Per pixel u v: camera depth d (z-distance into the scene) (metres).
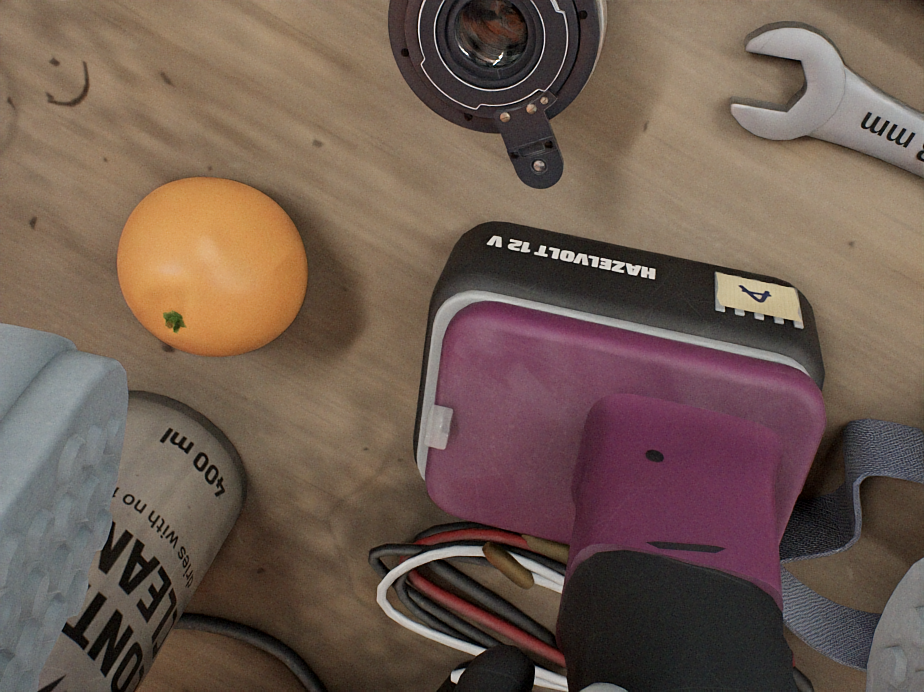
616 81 0.262
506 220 0.286
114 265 0.317
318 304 0.311
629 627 0.190
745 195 0.271
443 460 0.266
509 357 0.247
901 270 0.273
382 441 0.333
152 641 0.291
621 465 0.226
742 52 0.253
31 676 0.061
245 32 0.272
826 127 0.252
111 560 0.284
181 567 0.306
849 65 0.250
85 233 0.313
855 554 0.323
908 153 0.252
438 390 0.257
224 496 0.334
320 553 0.363
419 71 0.229
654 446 0.233
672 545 0.205
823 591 0.332
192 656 0.403
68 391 0.059
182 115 0.288
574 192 0.279
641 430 0.237
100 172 0.301
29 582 0.056
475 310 0.246
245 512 0.359
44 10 0.279
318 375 0.324
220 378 0.332
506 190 0.282
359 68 0.272
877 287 0.277
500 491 0.268
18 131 0.299
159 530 0.301
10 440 0.054
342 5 0.264
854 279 0.277
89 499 0.063
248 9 0.269
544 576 0.317
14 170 0.306
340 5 0.264
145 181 0.300
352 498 0.347
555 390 0.249
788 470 0.248
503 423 0.257
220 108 0.284
